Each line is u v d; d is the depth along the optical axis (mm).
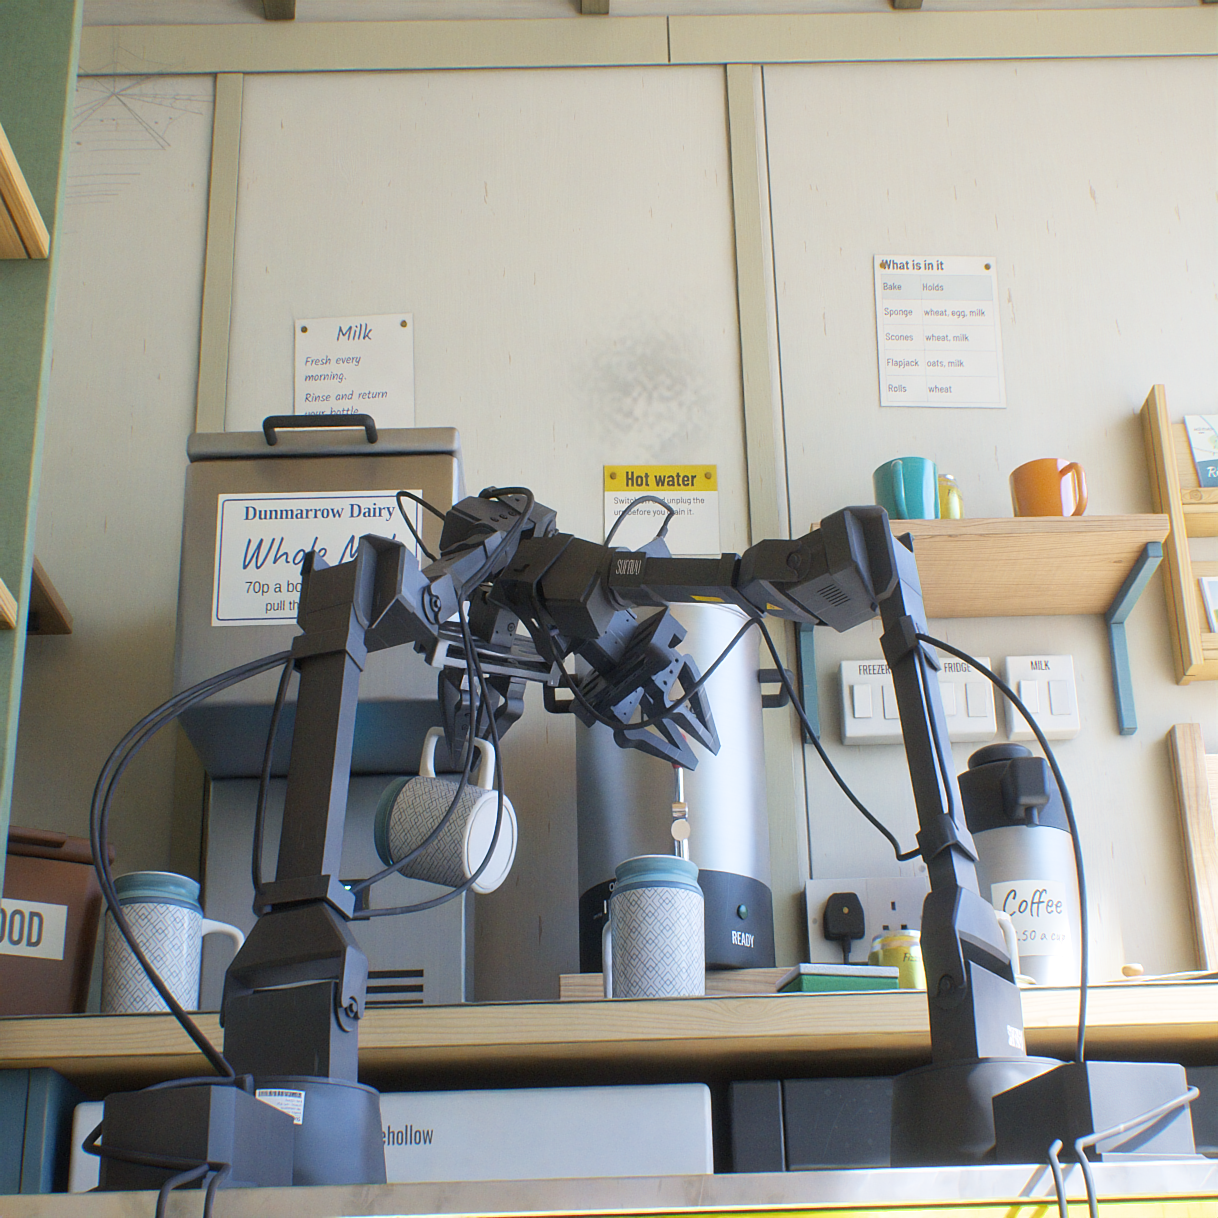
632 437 2346
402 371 2372
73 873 1607
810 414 2360
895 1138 1184
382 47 2530
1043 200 2474
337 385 2364
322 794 1257
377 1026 1476
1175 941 2134
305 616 1366
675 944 1567
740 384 2374
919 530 2069
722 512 2312
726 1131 1543
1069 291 2427
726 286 2423
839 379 2378
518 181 2474
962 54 2538
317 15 2563
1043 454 2345
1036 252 2446
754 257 2429
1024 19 2560
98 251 2429
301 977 1221
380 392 2361
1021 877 1910
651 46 2536
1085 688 2238
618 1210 941
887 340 2396
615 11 2572
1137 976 2013
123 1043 1469
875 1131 1489
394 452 1923
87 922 1605
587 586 1474
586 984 1840
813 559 1336
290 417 1882
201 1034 1129
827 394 2370
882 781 2195
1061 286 2429
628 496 2316
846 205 2468
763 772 1969
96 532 2292
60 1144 1508
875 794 2190
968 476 2333
